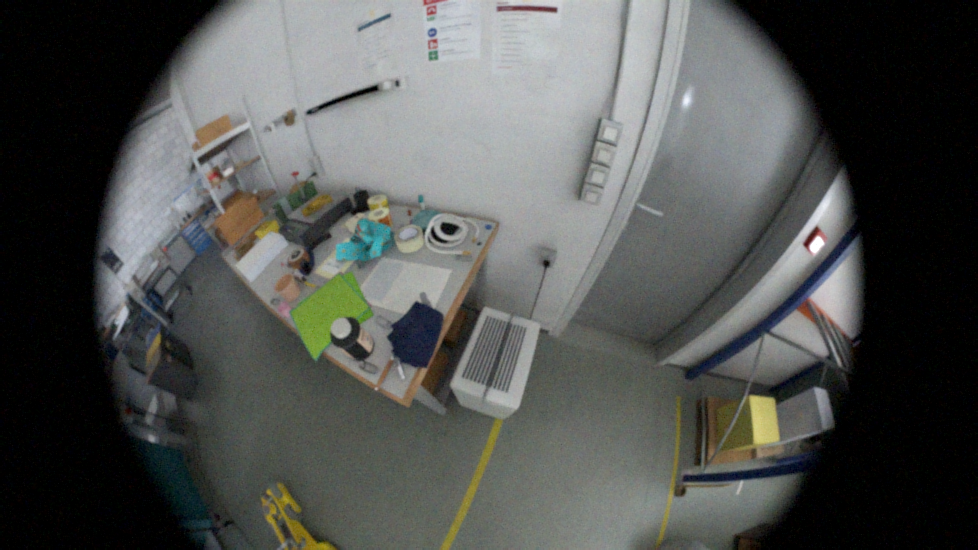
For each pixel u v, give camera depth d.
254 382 1.090
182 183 1.572
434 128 0.701
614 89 0.394
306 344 0.526
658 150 0.560
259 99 0.640
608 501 0.721
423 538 0.632
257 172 1.272
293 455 0.823
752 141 0.270
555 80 0.446
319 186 1.164
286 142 0.919
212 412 0.777
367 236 0.717
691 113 0.380
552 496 0.803
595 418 1.089
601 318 1.406
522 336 0.884
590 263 0.912
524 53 0.404
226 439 0.691
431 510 0.759
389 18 0.346
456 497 0.821
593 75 0.388
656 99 0.345
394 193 1.025
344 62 0.500
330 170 1.025
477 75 0.503
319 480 0.763
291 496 0.624
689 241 0.743
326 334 0.553
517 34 0.358
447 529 0.684
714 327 0.801
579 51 0.345
